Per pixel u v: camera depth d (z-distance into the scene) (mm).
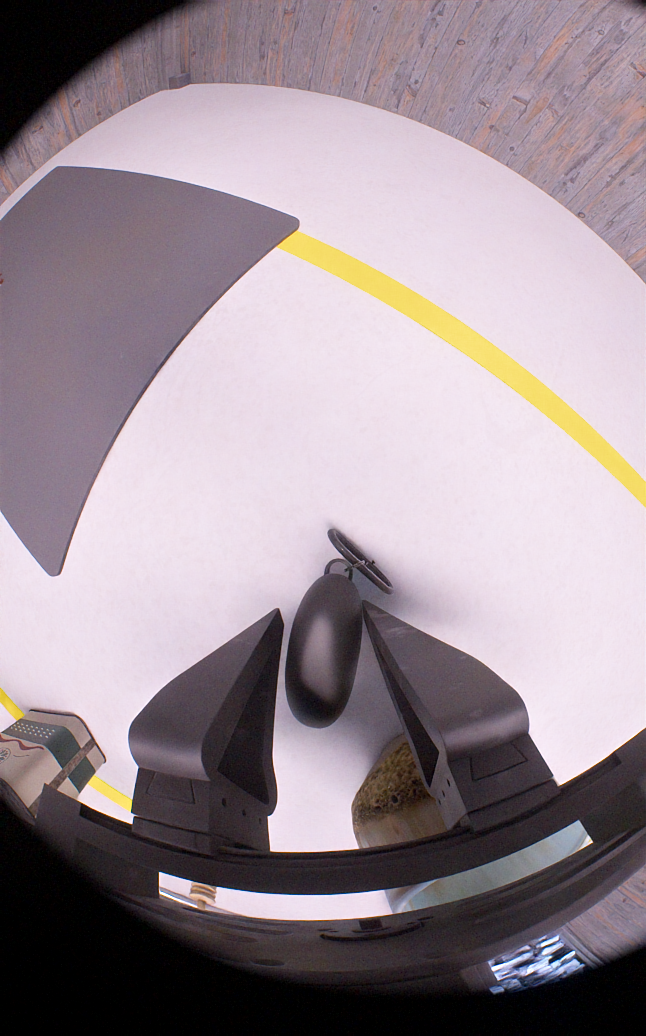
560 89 119
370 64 140
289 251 145
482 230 196
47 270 81
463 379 166
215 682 57
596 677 171
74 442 94
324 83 169
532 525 167
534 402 180
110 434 102
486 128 199
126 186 104
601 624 176
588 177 204
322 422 140
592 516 183
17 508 73
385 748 120
